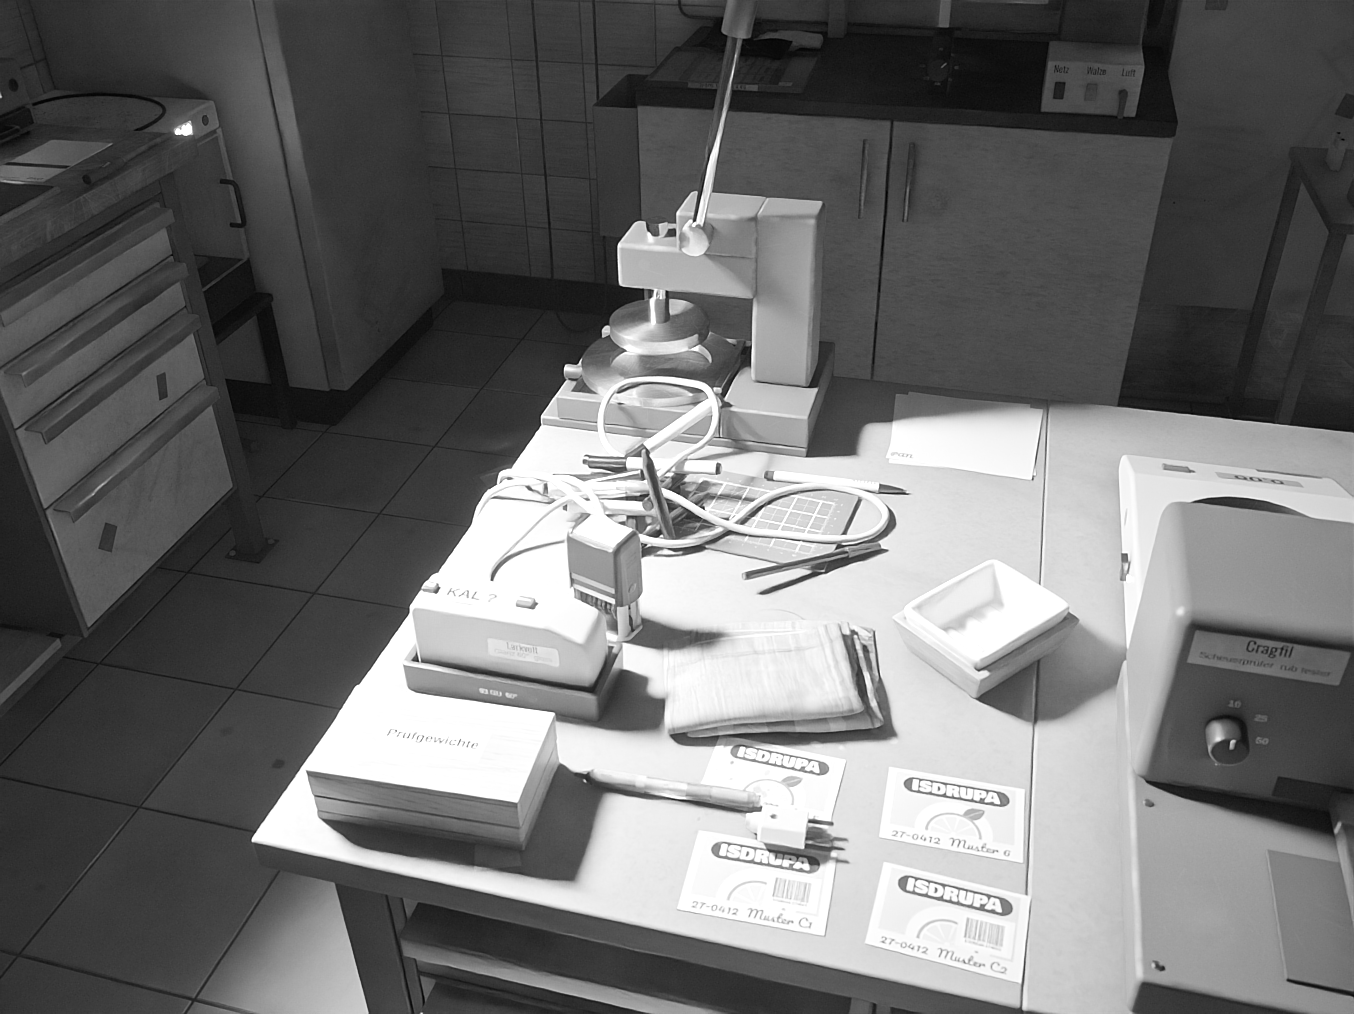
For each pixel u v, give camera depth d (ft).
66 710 7.517
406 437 10.120
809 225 4.051
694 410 4.264
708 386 4.304
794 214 4.087
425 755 2.936
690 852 2.893
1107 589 3.679
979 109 8.159
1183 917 2.544
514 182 11.427
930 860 2.861
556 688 3.231
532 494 4.158
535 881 2.832
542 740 2.970
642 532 3.964
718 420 4.183
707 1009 2.899
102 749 7.238
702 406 4.265
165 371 7.523
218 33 8.607
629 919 2.742
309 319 9.755
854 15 9.849
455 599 3.258
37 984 5.943
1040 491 4.117
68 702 7.575
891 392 4.692
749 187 8.895
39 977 5.975
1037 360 9.042
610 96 9.296
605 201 9.314
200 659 7.884
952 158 8.404
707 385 4.314
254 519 8.699
